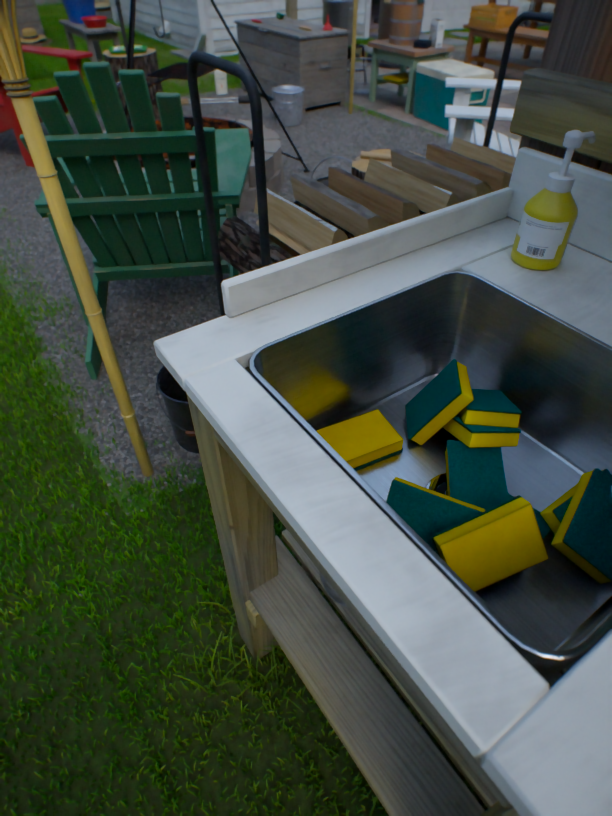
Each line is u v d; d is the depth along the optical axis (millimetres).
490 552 568
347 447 720
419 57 4288
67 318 2226
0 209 3069
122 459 1658
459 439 701
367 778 780
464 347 816
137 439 1494
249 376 588
